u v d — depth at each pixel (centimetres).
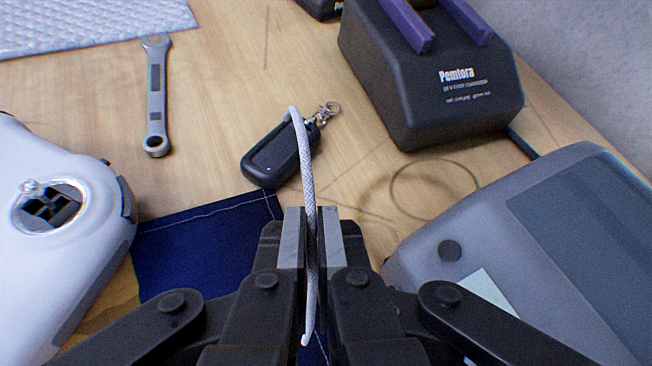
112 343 5.7
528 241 14.7
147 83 28.4
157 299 6.8
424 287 7.1
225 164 24.9
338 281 7.3
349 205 24.3
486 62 26.8
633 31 27.6
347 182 25.3
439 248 16.2
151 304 6.6
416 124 24.6
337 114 29.1
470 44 27.1
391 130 27.2
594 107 31.9
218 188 23.7
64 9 31.7
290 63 32.0
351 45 30.4
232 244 21.5
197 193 23.3
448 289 6.9
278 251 9.2
